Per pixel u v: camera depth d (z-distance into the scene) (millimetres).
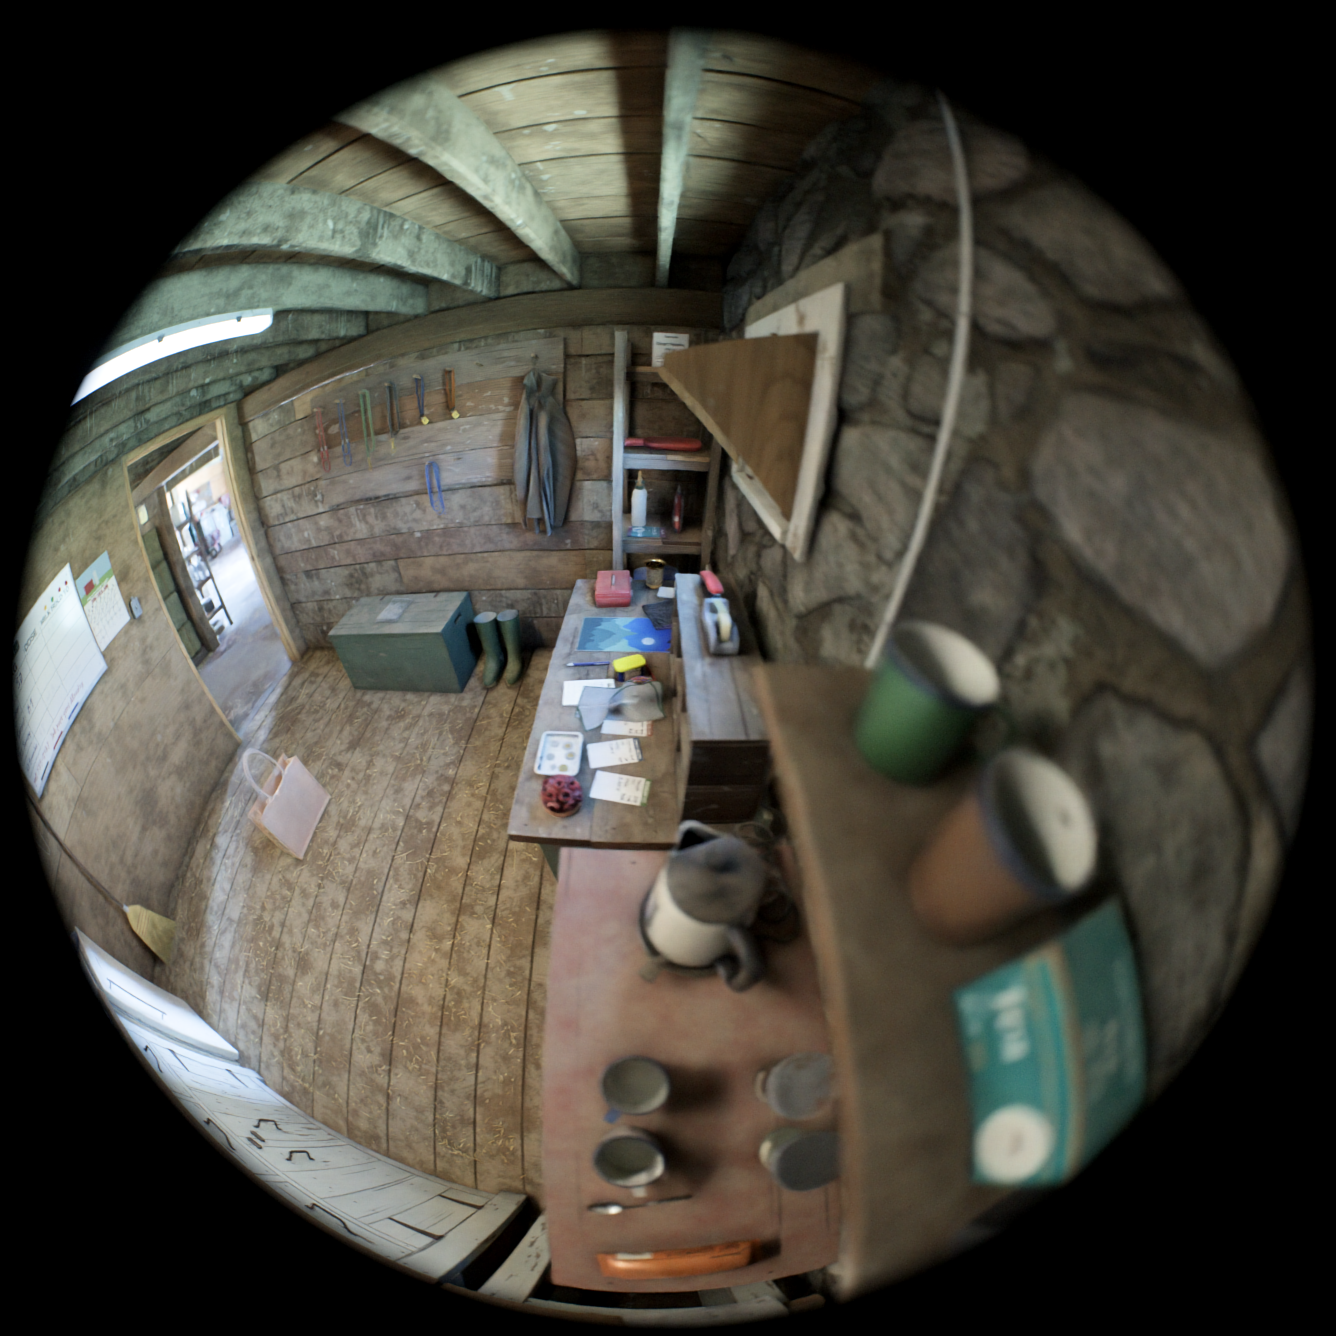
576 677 1244
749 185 496
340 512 1826
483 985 1085
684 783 784
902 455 387
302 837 1316
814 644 748
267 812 1114
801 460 643
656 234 934
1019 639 256
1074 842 127
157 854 735
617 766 998
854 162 202
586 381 1564
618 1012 451
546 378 1471
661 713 1135
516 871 1466
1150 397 68
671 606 1560
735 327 1199
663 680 1254
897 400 397
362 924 1144
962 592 315
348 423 1470
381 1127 490
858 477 503
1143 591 119
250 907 982
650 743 1061
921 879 174
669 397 1636
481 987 1076
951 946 153
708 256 1164
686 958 468
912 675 204
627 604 1558
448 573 2189
